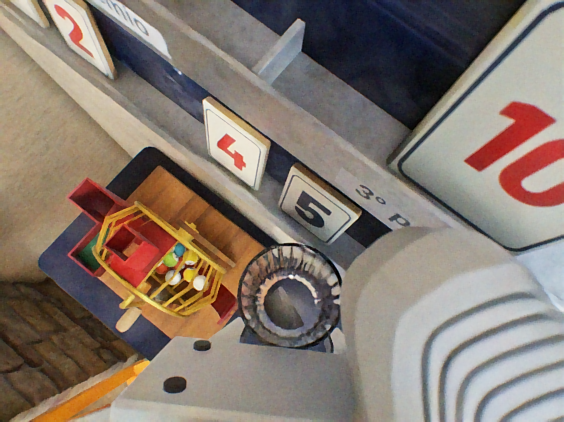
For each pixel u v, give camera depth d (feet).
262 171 0.747
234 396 0.281
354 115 0.364
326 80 0.371
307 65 0.373
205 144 0.859
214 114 0.670
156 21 0.349
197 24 0.376
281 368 0.339
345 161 0.330
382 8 0.270
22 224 3.577
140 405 0.260
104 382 3.385
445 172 0.305
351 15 0.295
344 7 0.293
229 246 1.924
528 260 0.343
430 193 0.337
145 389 0.278
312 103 0.364
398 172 0.342
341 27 0.313
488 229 0.325
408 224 0.352
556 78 0.199
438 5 0.240
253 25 0.379
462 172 0.293
